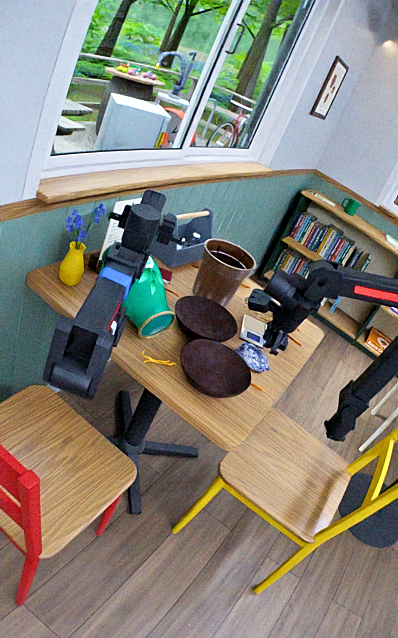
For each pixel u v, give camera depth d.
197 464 1.720
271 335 0.955
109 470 1.045
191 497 1.579
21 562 1.133
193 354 1.022
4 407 1.069
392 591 1.438
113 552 1.286
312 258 2.966
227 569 1.366
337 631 1.237
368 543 1.621
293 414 2.180
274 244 3.317
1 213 0.923
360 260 3.034
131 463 1.087
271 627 1.207
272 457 1.275
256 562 1.423
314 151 2.701
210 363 1.043
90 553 1.253
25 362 1.410
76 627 1.024
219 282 1.197
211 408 0.932
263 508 1.112
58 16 0.671
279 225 3.093
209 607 1.221
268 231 2.942
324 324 3.105
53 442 1.047
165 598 1.206
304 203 2.948
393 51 2.282
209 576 1.323
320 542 1.061
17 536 0.809
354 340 2.990
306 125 2.253
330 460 1.347
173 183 1.497
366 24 1.973
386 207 2.820
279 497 1.157
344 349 2.925
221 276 1.183
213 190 1.809
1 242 0.986
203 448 1.800
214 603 1.239
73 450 1.052
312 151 2.662
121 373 1.981
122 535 1.351
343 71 2.135
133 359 0.967
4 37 0.615
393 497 0.885
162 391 0.923
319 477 1.269
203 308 1.189
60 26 0.695
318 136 2.569
